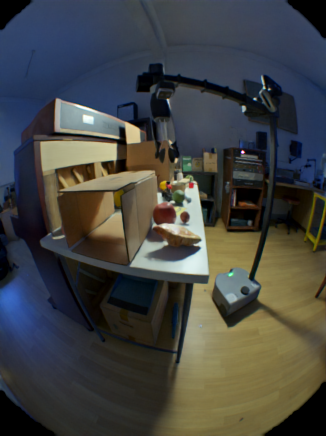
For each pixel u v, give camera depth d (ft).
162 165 3.395
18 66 2.359
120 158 3.631
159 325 2.508
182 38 4.573
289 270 3.332
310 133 4.763
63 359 1.514
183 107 6.801
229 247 5.279
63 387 0.906
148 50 5.707
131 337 2.268
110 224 1.675
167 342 2.279
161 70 1.167
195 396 1.119
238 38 3.455
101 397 1.018
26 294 2.740
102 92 7.359
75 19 1.850
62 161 1.771
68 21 1.756
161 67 1.154
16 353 0.914
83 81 7.266
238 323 2.389
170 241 1.167
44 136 1.348
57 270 1.778
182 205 2.277
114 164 3.362
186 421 0.644
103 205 1.716
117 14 2.462
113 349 2.066
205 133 6.985
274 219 7.185
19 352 1.006
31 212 1.564
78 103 7.887
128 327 2.135
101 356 1.863
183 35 4.305
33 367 0.924
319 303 1.590
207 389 1.204
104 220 1.747
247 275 3.101
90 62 5.787
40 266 1.986
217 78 5.754
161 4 2.124
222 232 6.448
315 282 2.305
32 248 1.886
